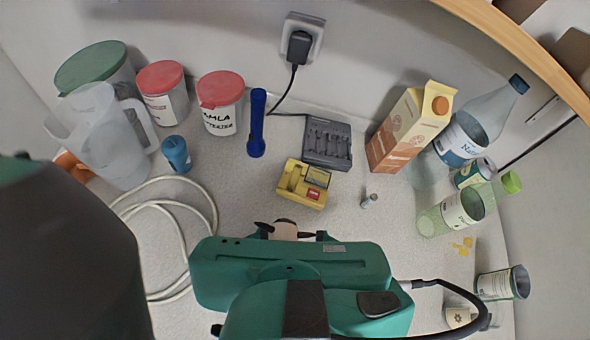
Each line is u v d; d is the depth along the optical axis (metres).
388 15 0.291
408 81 0.388
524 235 0.398
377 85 0.414
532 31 0.220
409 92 0.331
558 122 0.336
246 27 0.349
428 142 0.364
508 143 0.447
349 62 0.383
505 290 0.284
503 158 0.499
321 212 0.393
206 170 0.388
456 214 0.313
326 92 0.455
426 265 0.374
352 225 0.391
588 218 0.238
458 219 0.311
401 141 0.360
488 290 0.321
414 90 0.324
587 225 0.237
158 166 0.370
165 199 0.343
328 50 0.369
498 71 0.307
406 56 0.345
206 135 0.427
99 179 0.326
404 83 0.395
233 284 0.157
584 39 0.132
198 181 0.374
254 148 0.400
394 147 0.376
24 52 0.374
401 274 0.357
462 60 0.317
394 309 0.109
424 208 0.443
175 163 0.337
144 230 0.307
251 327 0.089
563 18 0.176
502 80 0.318
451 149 0.345
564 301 0.237
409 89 0.332
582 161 0.271
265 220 0.365
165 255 0.297
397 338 0.072
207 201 0.359
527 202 0.413
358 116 0.488
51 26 0.315
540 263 0.328
